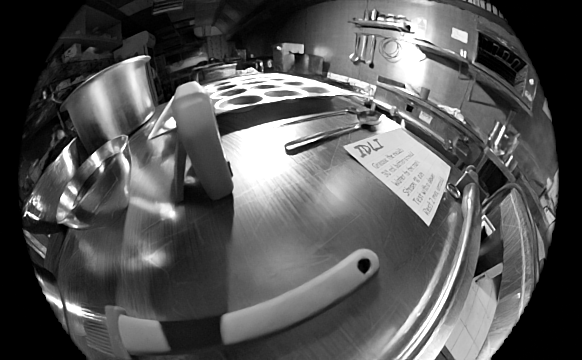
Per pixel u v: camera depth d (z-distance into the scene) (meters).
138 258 0.058
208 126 0.062
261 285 0.061
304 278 0.064
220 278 0.061
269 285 0.061
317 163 0.126
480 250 0.081
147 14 0.835
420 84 0.987
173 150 0.141
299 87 0.288
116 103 0.132
